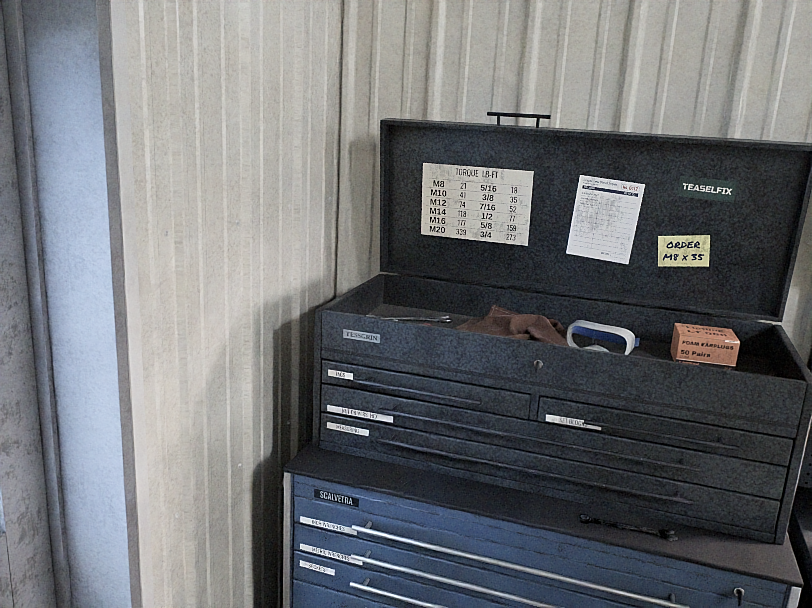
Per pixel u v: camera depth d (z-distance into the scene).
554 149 1.814
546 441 1.507
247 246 1.663
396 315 1.944
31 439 1.341
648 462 1.447
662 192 1.765
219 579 1.766
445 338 1.567
